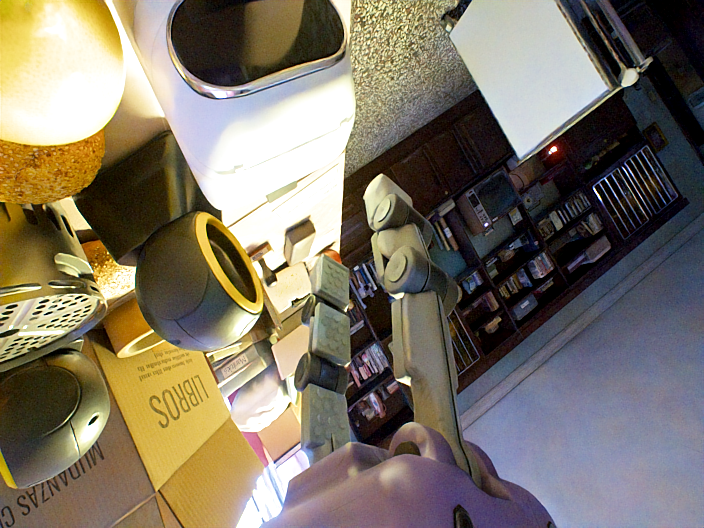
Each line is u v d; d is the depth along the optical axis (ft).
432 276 0.233
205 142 0.322
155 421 1.369
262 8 0.314
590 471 5.778
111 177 0.649
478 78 5.098
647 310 8.774
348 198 8.702
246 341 3.240
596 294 10.454
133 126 0.621
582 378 8.063
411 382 0.197
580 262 9.689
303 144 0.400
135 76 0.542
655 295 9.137
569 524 5.216
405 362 0.195
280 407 3.526
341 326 0.379
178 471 1.358
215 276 0.636
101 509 1.180
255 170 0.379
